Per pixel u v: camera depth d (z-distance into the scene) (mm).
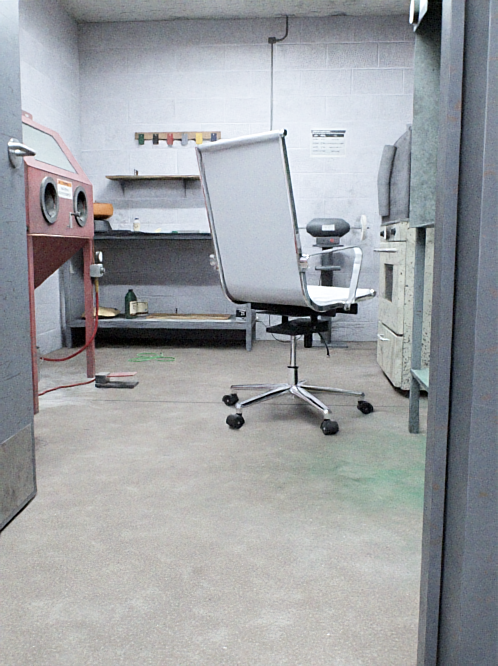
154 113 5215
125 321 4824
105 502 1908
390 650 1202
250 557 1569
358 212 5186
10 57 1724
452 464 734
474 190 657
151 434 2614
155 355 4569
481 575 681
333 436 2593
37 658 1174
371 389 3472
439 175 735
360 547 1623
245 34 5080
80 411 2981
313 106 5109
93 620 1297
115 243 5377
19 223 1800
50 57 4611
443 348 731
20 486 1818
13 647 1206
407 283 3213
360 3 4747
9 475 1742
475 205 652
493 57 614
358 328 5305
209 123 5193
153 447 2442
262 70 5108
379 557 1569
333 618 1308
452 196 709
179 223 5316
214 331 5404
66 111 4948
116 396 3289
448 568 745
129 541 1652
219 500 1927
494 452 663
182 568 1513
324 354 4634
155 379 3723
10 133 1731
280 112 5135
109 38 5168
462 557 684
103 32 5165
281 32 5056
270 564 1534
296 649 1205
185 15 5005
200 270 5348
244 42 5089
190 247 5332
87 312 3703
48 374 3861
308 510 1854
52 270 3434
